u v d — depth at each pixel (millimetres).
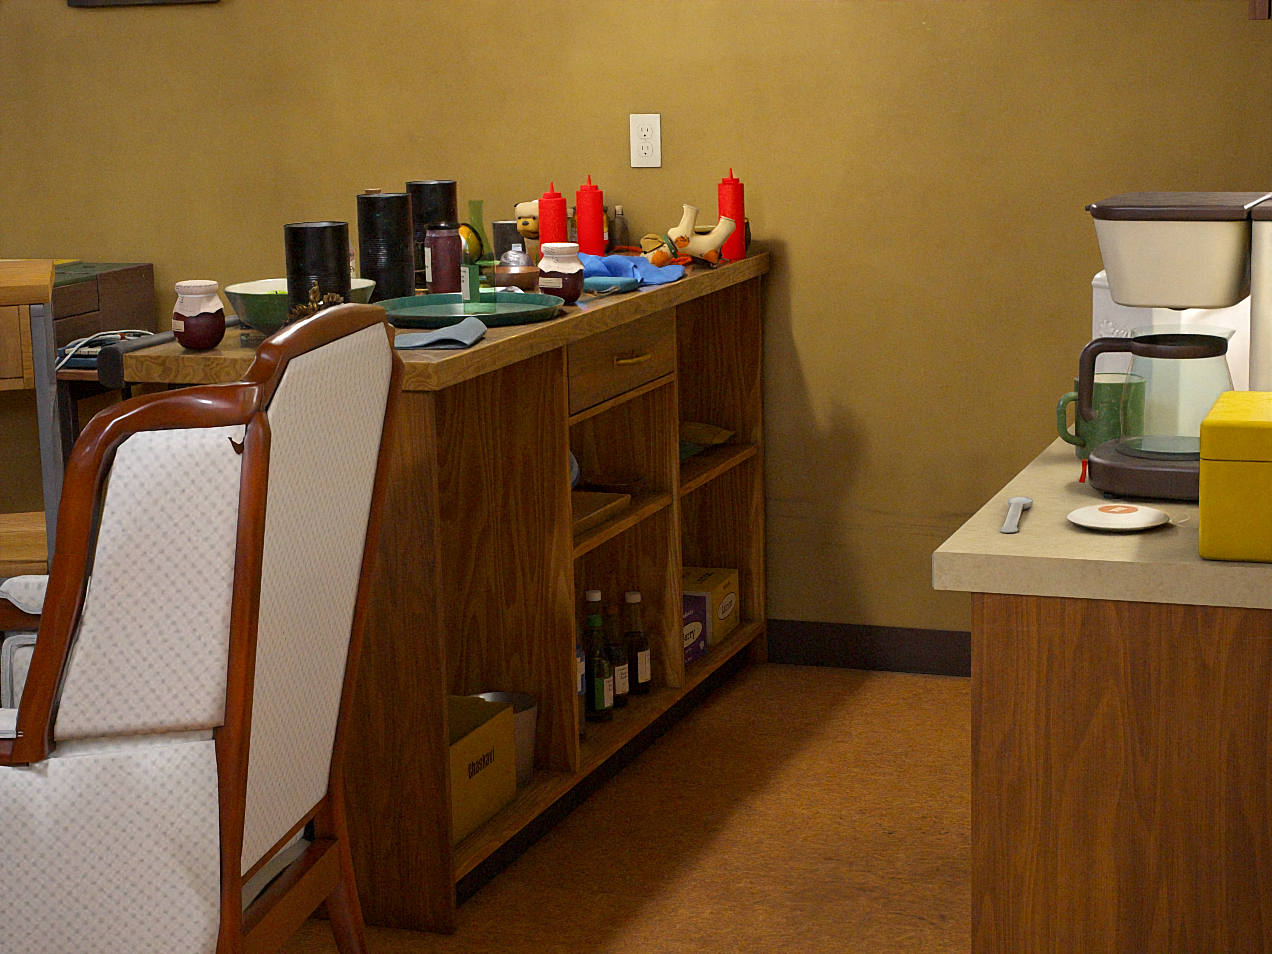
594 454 4743
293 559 2849
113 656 2680
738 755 4652
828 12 5003
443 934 3776
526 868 4061
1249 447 2211
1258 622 2224
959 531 2405
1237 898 2280
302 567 2890
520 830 4119
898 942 3692
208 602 2682
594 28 5191
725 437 5121
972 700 2336
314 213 5513
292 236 3665
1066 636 2291
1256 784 2253
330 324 2836
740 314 5169
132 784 2730
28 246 5803
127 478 2604
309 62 5447
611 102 5209
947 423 5077
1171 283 2478
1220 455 2222
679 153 5175
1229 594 2226
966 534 2390
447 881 3756
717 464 4981
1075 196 4893
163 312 5704
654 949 3691
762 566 5259
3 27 5714
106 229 5717
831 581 5235
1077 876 2332
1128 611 2266
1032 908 2354
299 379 2747
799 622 5274
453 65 5323
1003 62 4894
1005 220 4953
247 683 2729
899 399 5104
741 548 5269
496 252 4942
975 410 5050
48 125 5720
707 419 5241
